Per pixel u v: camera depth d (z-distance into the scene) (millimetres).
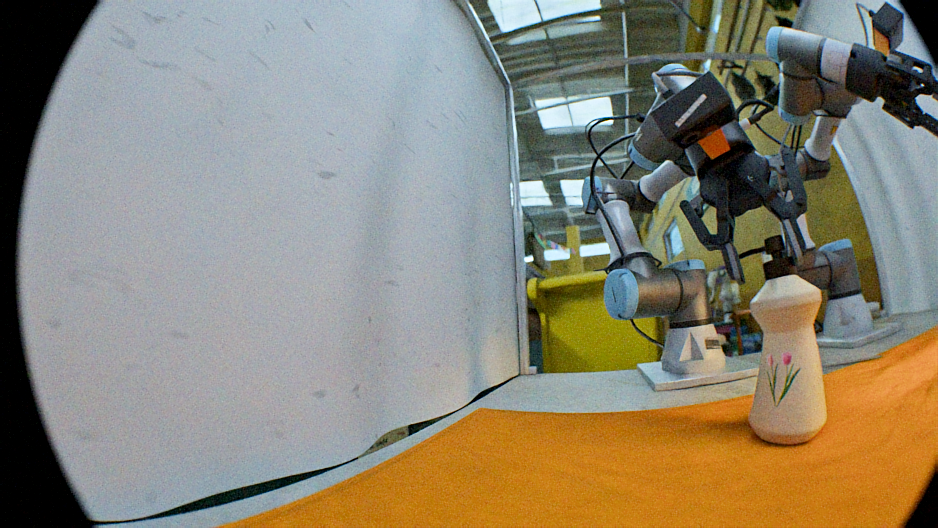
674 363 387
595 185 473
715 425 179
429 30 392
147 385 53
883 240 248
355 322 213
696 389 306
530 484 150
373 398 229
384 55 261
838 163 745
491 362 509
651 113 178
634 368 1365
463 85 502
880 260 255
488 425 279
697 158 211
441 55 435
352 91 221
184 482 52
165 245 75
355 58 221
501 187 682
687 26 1953
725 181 189
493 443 227
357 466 161
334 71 198
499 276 594
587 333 1576
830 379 152
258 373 128
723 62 896
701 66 2265
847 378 129
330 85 196
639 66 3088
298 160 173
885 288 236
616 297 414
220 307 111
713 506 81
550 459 187
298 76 161
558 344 1677
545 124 4941
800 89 181
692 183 3527
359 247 227
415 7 321
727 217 188
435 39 419
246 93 117
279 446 124
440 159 398
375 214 258
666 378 357
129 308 51
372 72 244
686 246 4419
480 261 522
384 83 262
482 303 509
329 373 176
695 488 104
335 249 200
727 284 2592
